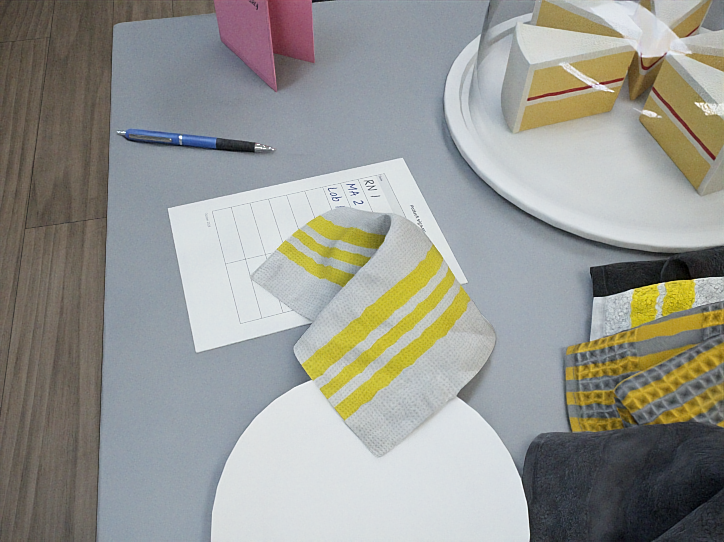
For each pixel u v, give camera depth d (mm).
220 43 669
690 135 521
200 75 637
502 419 420
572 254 503
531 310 471
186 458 403
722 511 309
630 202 521
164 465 401
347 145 577
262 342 454
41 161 1635
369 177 551
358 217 501
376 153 571
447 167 560
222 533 366
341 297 429
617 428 406
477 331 438
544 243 509
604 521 353
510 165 546
